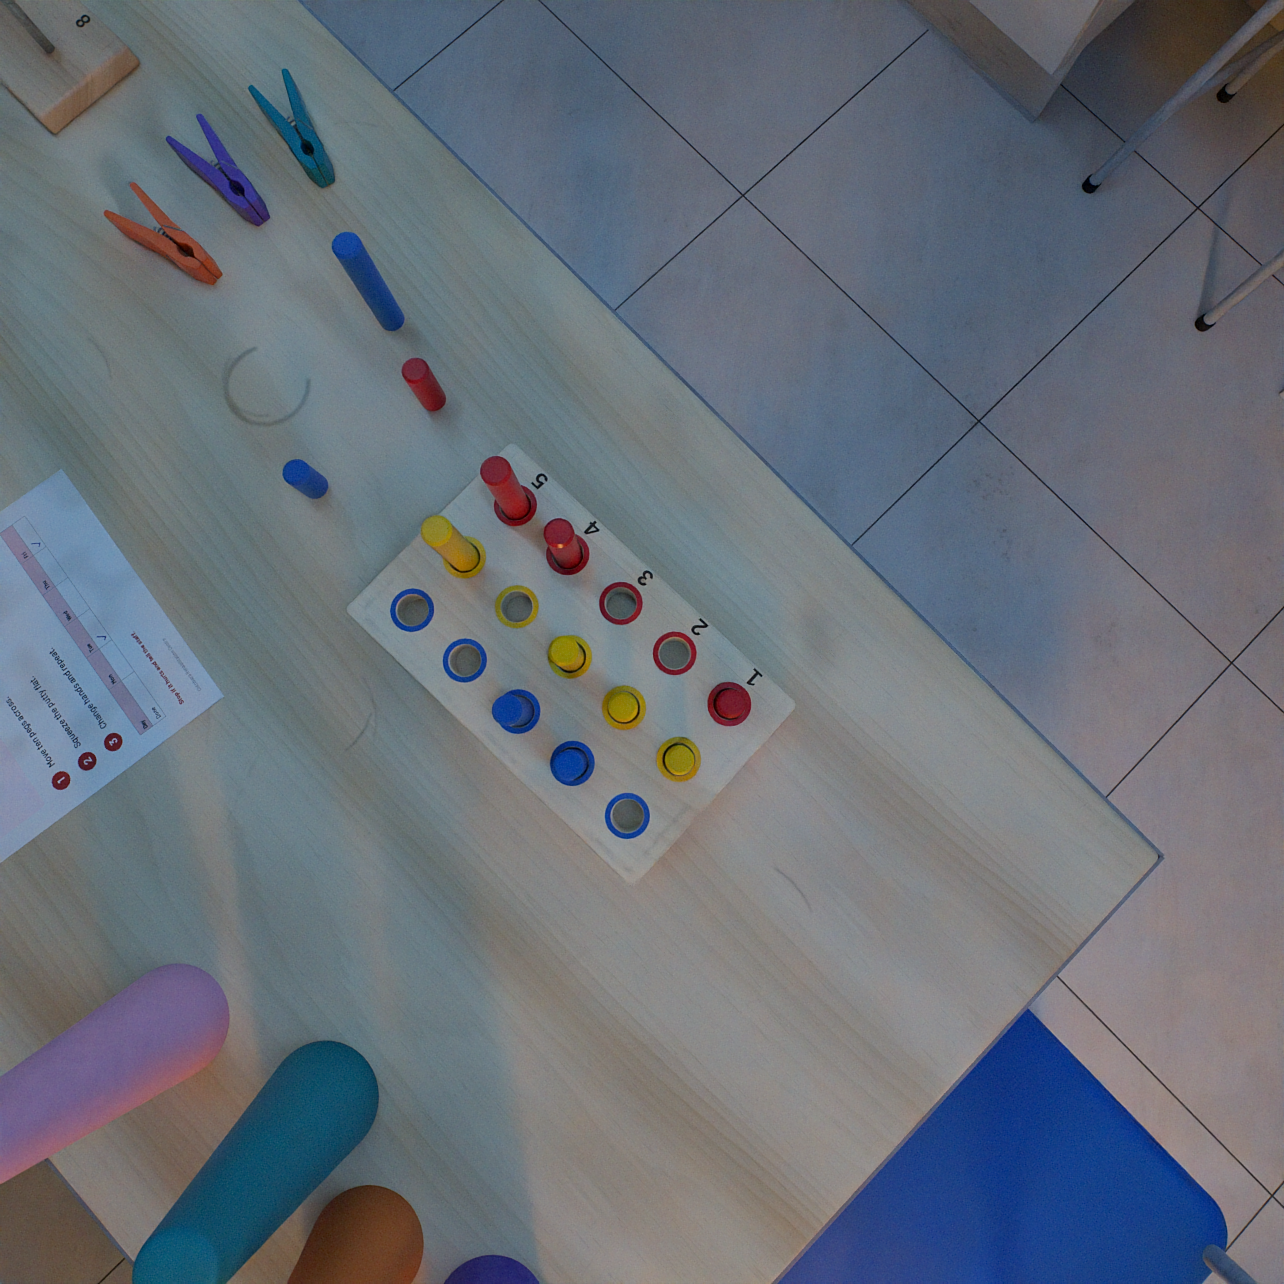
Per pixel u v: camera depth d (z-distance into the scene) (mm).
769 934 543
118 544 568
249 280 594
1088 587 1336
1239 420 1378
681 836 550
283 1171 417
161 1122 521
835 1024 536
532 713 533
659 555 574
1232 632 1331
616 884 545
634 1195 521
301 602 565
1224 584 1341
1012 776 559
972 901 548
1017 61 1378
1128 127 1444
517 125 1421
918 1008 539
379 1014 531
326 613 564
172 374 584
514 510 529
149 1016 472
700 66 1443
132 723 552
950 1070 534
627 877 519
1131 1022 1250
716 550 575
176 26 619
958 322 1390
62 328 587
